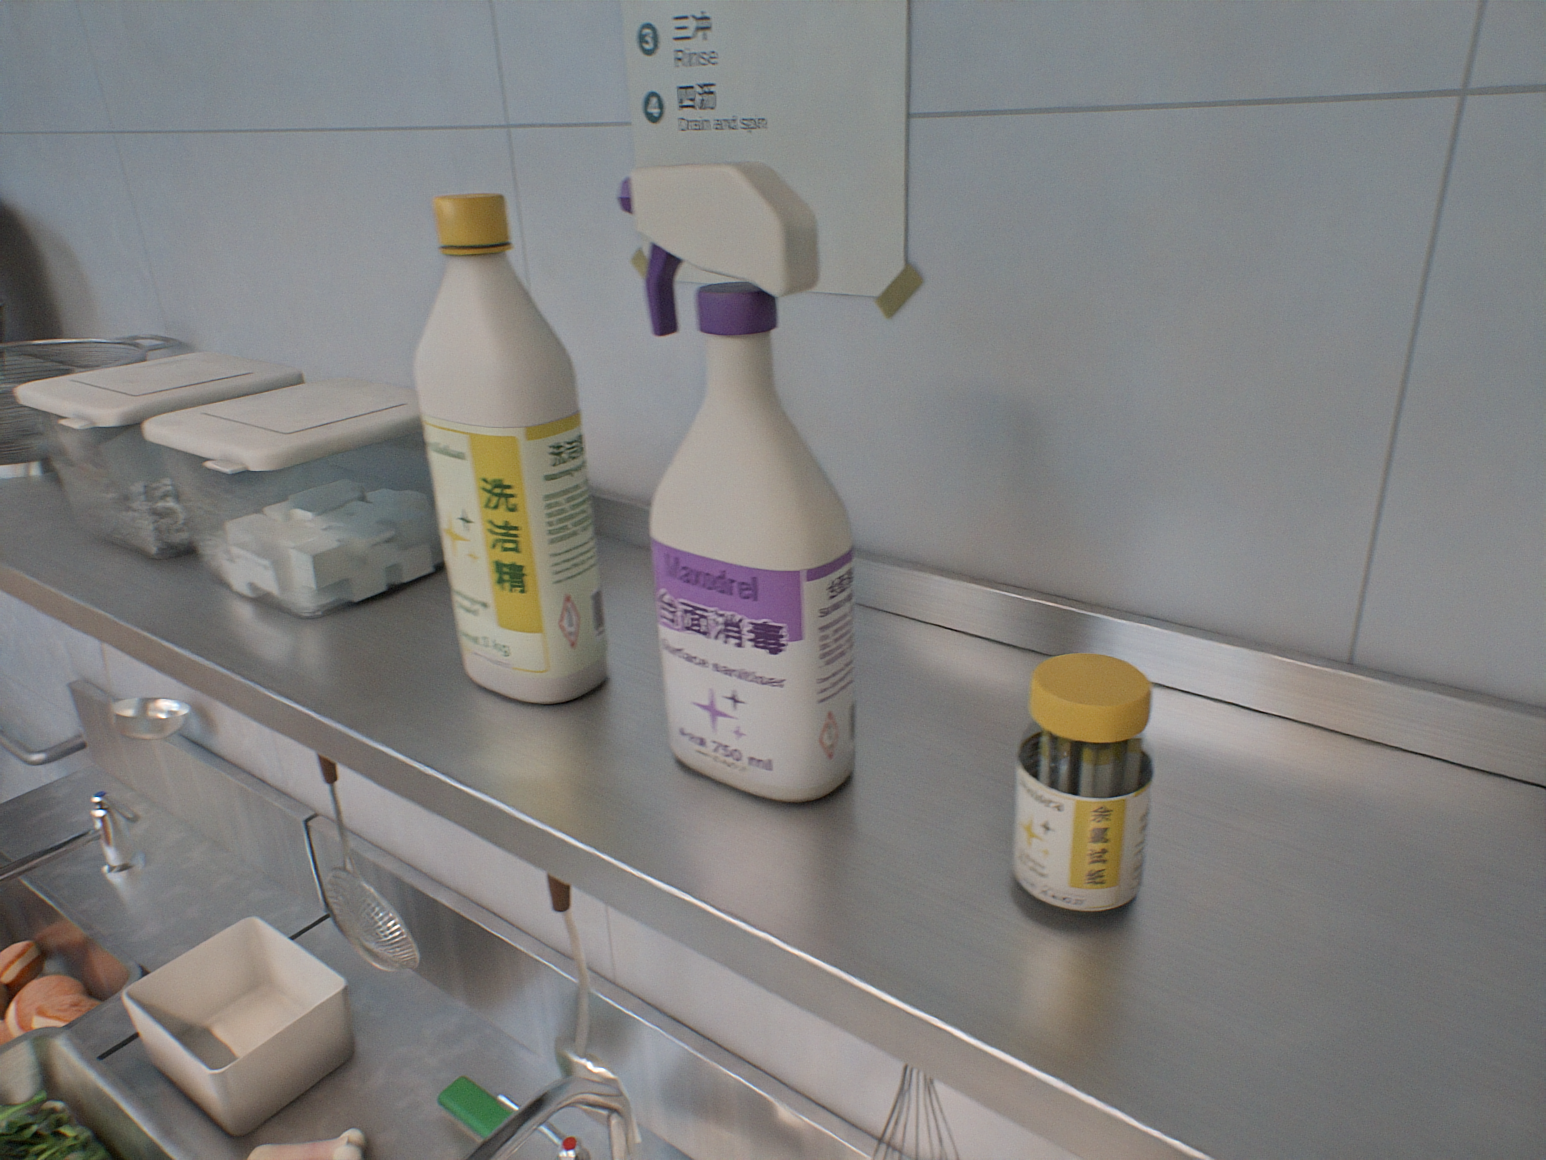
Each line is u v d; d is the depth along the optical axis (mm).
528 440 562
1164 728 580
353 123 904
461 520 599
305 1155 1097
